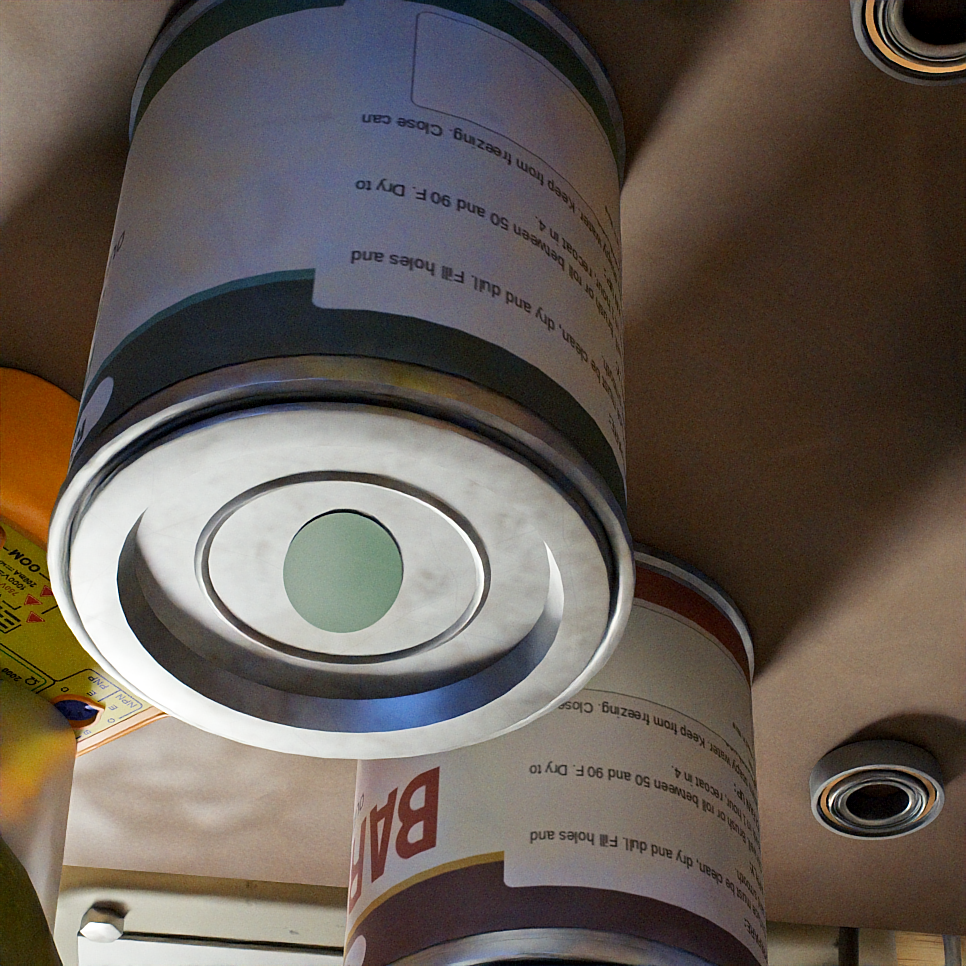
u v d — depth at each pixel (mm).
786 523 485
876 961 887
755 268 432
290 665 365
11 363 455
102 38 397
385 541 342
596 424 340
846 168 414
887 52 388
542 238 351
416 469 331
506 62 372
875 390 455
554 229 355
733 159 413
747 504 481
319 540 343
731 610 501
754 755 492
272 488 334
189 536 343
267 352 320
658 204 421
